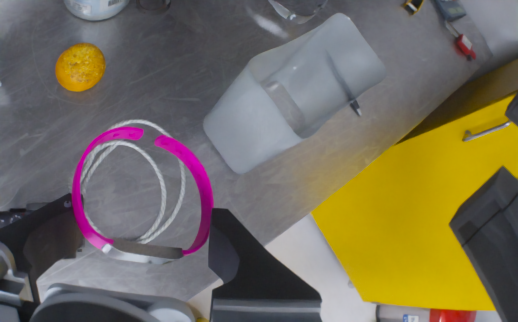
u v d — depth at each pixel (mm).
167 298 114
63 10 529
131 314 103
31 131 478
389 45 755
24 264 132
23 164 465
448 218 897
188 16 603
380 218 1137
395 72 741
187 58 585
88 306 98
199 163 232
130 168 518
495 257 98
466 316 1269
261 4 660
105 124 519
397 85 734
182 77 575
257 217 567
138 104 542
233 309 133
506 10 876
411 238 1056
